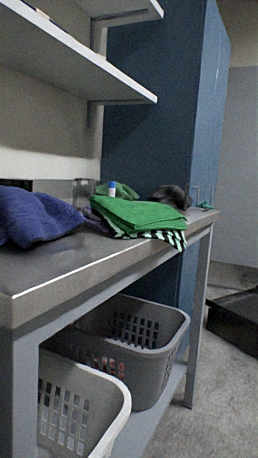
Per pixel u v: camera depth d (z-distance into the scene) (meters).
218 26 1.427
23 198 0.461
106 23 1.330
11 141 1.008
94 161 1.462
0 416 0.342
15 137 1.021
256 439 1.215
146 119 1.382
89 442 0.829
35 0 1.023
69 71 0.961
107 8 1.208
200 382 1.531
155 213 0.650
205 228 1.146
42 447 0.891
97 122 1.443
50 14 1.091
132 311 1.355
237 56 2.934
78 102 1.296
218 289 2.852
